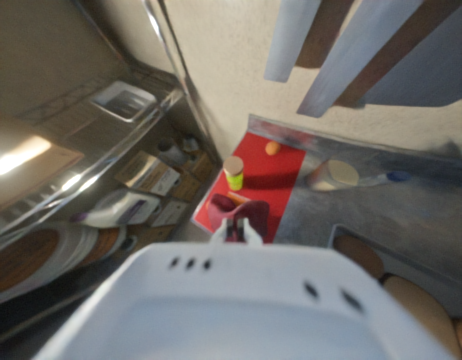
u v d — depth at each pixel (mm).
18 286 483
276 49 284
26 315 552
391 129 365
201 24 375
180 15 390
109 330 69
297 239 391
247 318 68
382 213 399
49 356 63
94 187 818
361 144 409
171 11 396
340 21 264
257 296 74
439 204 400
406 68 240
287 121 477
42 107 541
